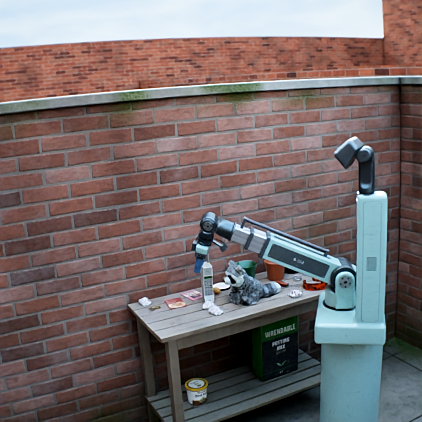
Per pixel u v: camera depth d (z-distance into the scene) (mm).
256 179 2984
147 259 2773
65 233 2553
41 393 2629
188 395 2733
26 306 2523
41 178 2458
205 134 2798
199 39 11848
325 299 2286
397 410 2882
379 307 2044
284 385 2870
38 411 2637
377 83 3228
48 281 2555
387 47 14152
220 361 3088
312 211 3198
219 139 2838
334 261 2235
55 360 2636
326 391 2318
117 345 2777
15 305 2498
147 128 2649
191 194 2822
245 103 2868
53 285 2568
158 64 11529
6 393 2546
